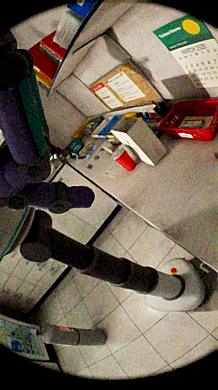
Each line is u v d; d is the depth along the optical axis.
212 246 0.380
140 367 0.773
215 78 0.477
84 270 0.529
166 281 0.779
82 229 2.011
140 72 0.743
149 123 1.011
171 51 0.498
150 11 0.341
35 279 1.921
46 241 0.431
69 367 1.058
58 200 0.080
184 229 0.475
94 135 1.510
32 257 0.424
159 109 0.821
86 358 1.085
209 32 0.295
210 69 0.454
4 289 1.746
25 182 0.056
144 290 0.703
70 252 0.493
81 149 1.676
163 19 0.354
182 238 0.462
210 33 0.296
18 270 1.781
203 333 0.733
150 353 0.845
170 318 0.993
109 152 1.155
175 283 0.845
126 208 2.154
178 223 0.502
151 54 0.588
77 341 0.977
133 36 0.528
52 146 0.798
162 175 0.676
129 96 1.044
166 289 0.775
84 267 0.529
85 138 1.831
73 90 1.535
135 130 0.653
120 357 0.943
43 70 0.862
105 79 1.012
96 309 1.495
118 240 1.924
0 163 0.060
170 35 0.416
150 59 0.624
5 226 0.313
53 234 0.474
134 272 0.641
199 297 0.783
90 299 1.636
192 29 0.328
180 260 1.033
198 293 0.800
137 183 0.759
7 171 0.052
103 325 1.307
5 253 0.345
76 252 0.507
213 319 0.765
